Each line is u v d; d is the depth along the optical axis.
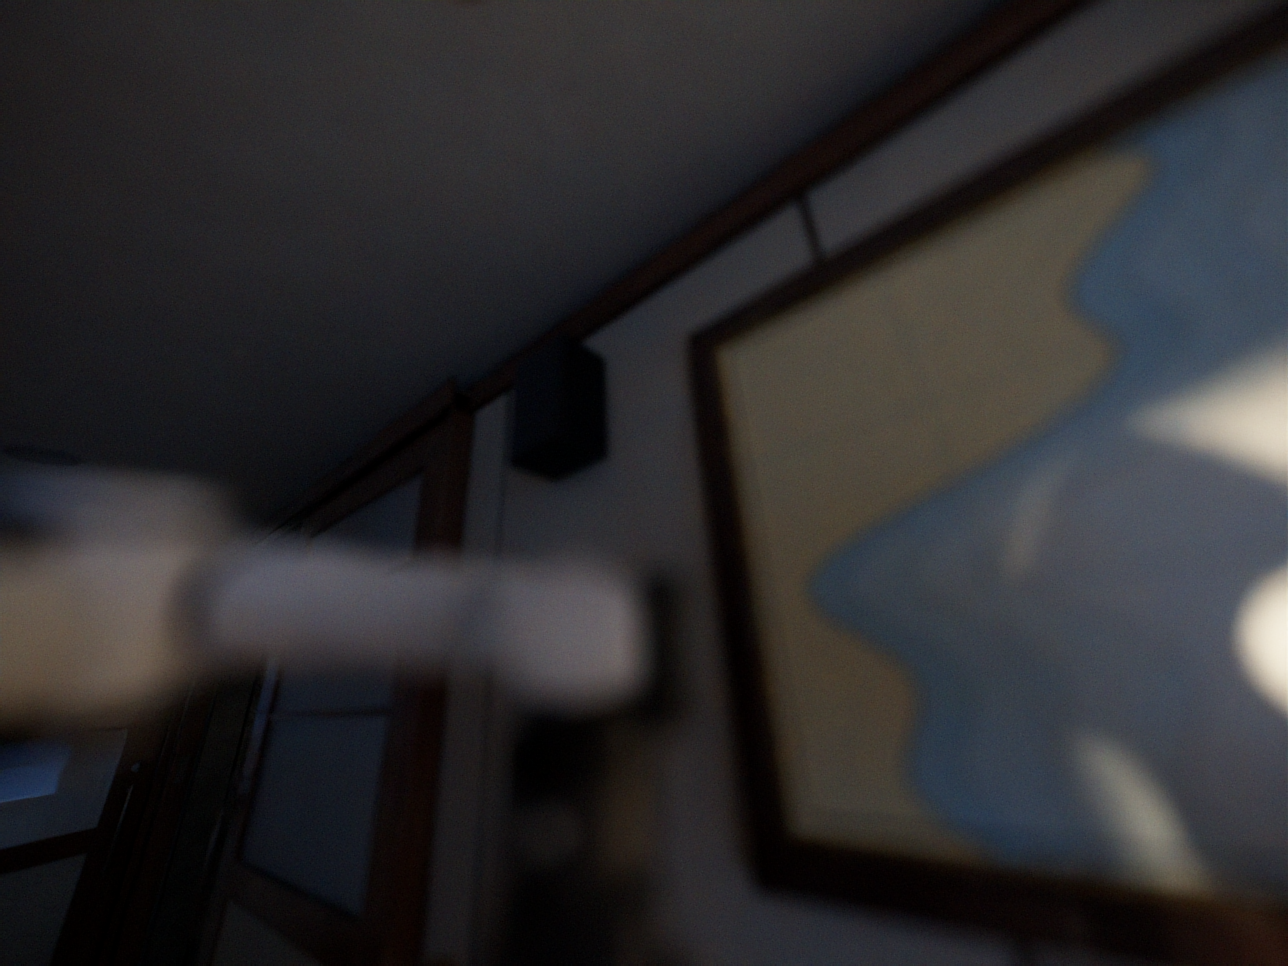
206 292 0.838
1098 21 0.480
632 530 0.692
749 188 0.713
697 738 0.539
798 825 0.433
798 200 0.677
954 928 0.339
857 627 0.448
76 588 0.198
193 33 0.515
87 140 0.600
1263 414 0.324
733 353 0.639
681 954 0.233
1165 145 0.401
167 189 0.666
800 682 0.467
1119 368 0.379
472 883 0.700
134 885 1.731
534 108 0.616
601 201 0.749
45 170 0.628
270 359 1.019
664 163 0.702
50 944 1.532
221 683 0.264
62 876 1.585
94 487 0.222
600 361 0.834
